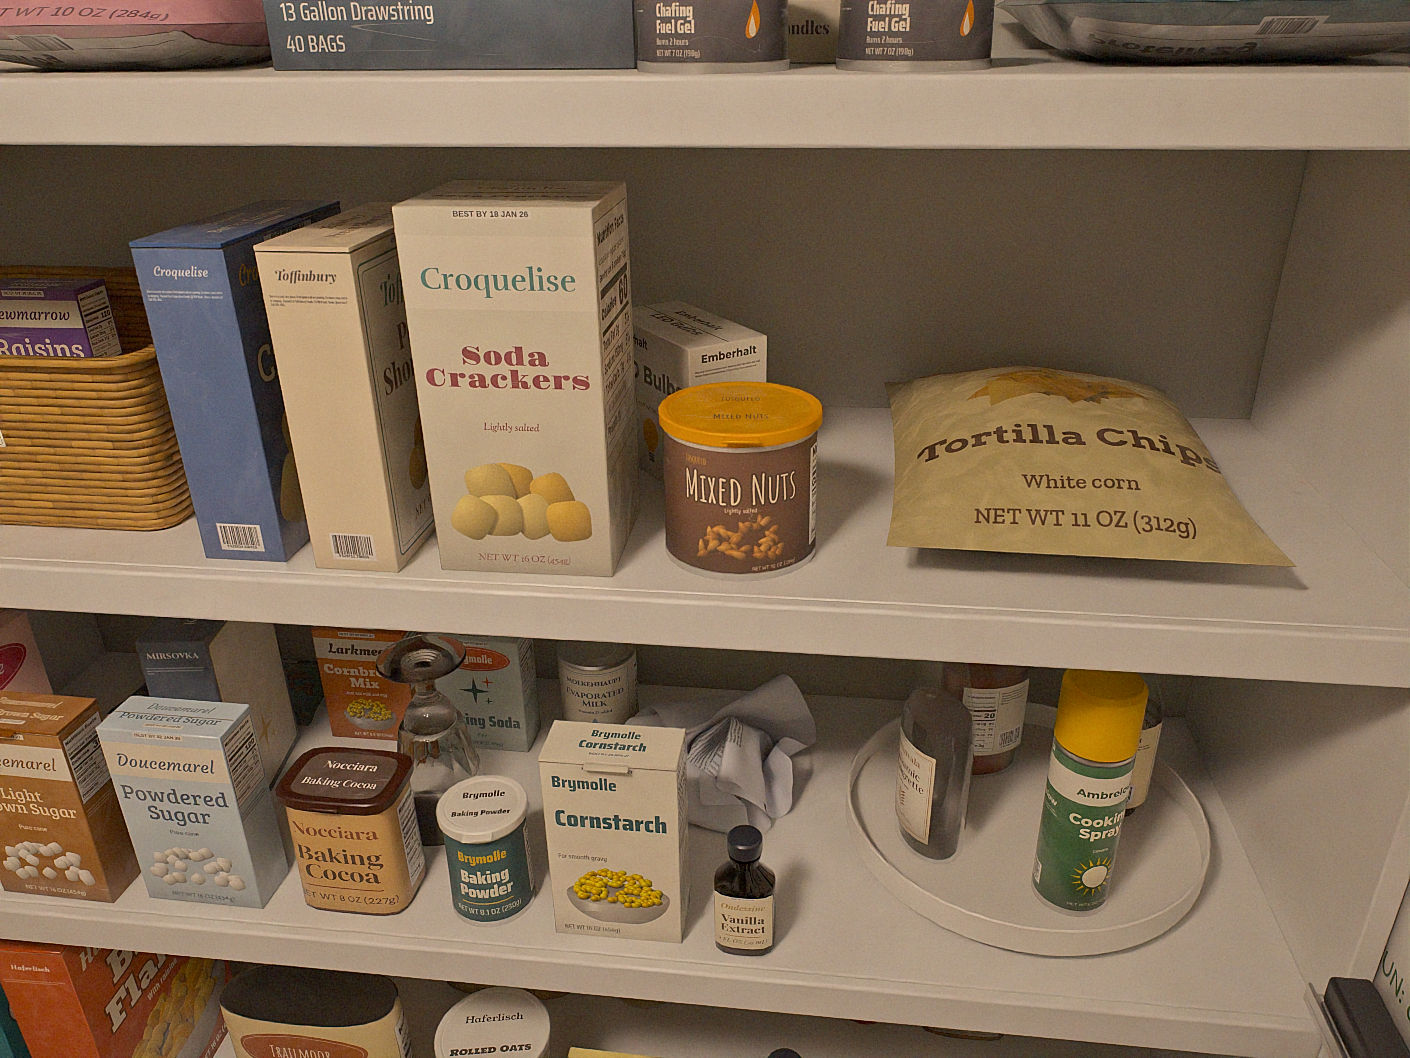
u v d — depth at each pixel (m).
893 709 1.109
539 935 0.841
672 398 0.707
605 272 0.637
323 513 0.692
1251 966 0.807
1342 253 0.786
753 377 0.785
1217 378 0.943
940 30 0.541
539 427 0.654
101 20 0.582
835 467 0.860
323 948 0.843
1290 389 0.868
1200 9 0.522
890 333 0.960
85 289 0.890
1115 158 0.876
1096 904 0.832
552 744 0.783
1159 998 0.782
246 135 0.574
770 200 0.923
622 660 1.014
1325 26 0.532
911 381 0.903
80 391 0.712
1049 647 0.649
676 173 0.923
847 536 0.747
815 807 0.973
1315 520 0.763
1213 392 0.948
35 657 0.944
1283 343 0.886
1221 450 0.885
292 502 0.722
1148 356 0.942
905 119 0.531
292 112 0.566
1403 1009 0.695
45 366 0.697
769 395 0.713
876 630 0.659
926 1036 1.174
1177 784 0.950
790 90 0.532
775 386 0.728
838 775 1.014
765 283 0.955
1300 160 0.860
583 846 0.800
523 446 0.660
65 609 0.728
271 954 0.854
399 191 0.959
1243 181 0.872
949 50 0.546
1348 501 0.760
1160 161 0.873
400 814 0.842
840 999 0.799
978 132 0.529
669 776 0.761
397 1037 0.955
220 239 0.638
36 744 0.809
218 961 1.163
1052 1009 0.777
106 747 0.813
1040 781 0.982
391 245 0.668
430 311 0.630
